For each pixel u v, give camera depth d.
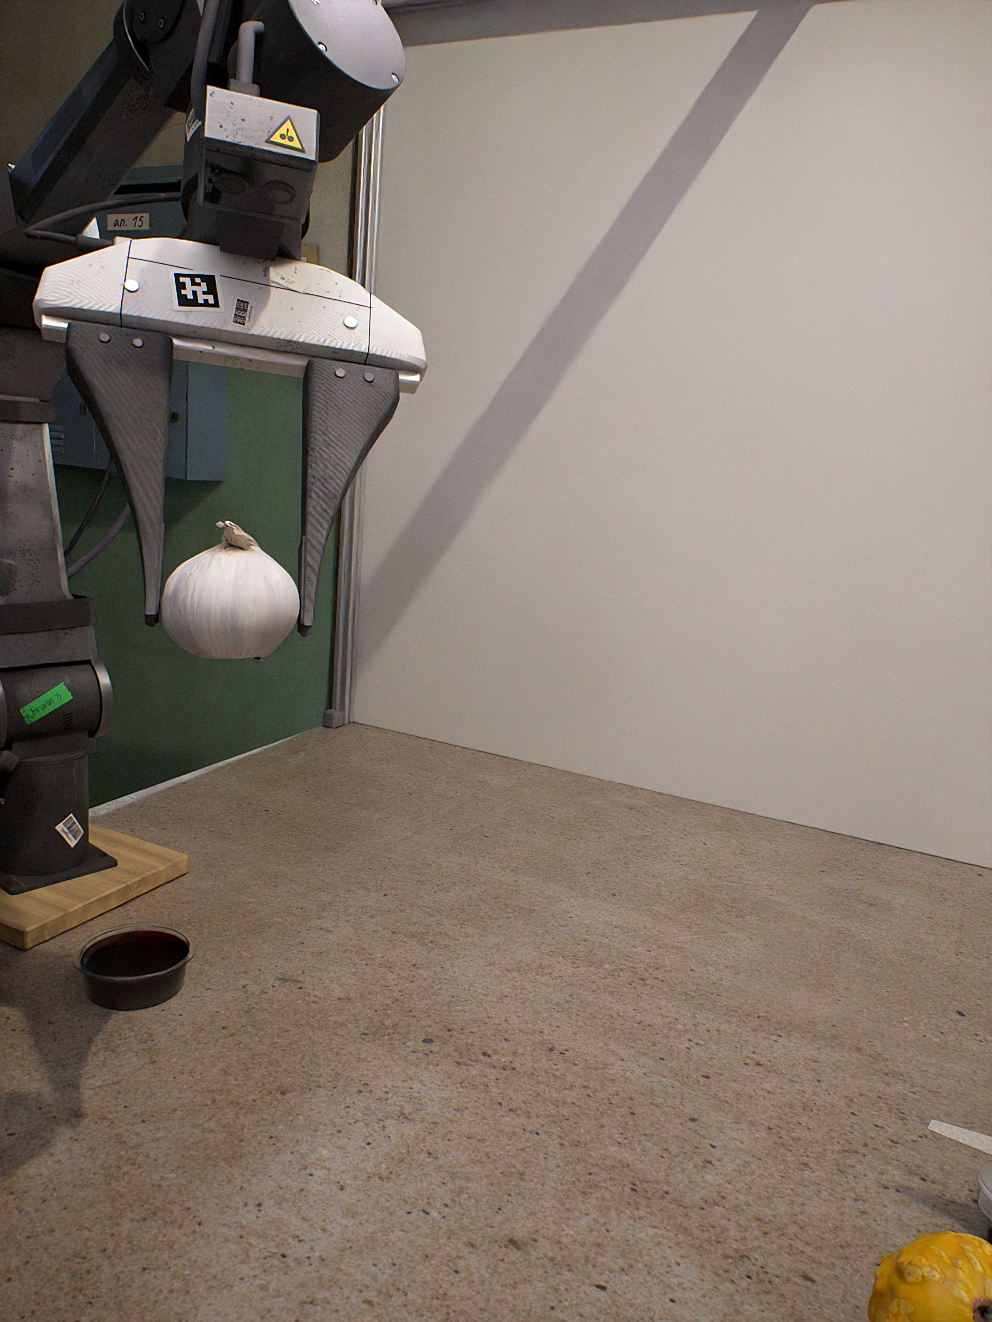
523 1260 0.427
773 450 0.931
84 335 0.385
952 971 0.712
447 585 1.109
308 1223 0.437
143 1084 0.518
